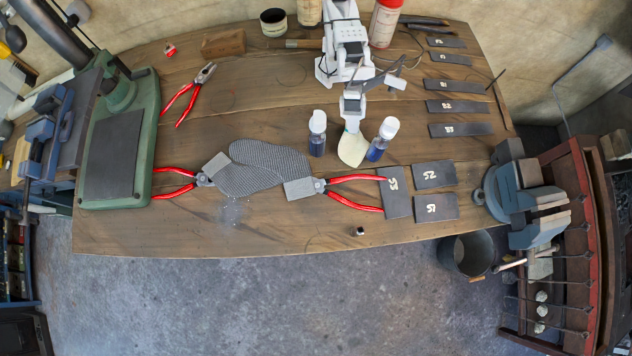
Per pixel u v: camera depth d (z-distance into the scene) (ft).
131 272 4.304
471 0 1.974
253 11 2.153
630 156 2.061
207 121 1.923
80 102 1.132
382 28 1.847
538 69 2.960
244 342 4.041
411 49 2.111
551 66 2.814
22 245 3.855
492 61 2.954
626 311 1.578
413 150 1.861
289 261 4.426
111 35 1.928
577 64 2.529
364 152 1.794
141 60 2.120
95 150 1.736
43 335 3.441
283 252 1.683
